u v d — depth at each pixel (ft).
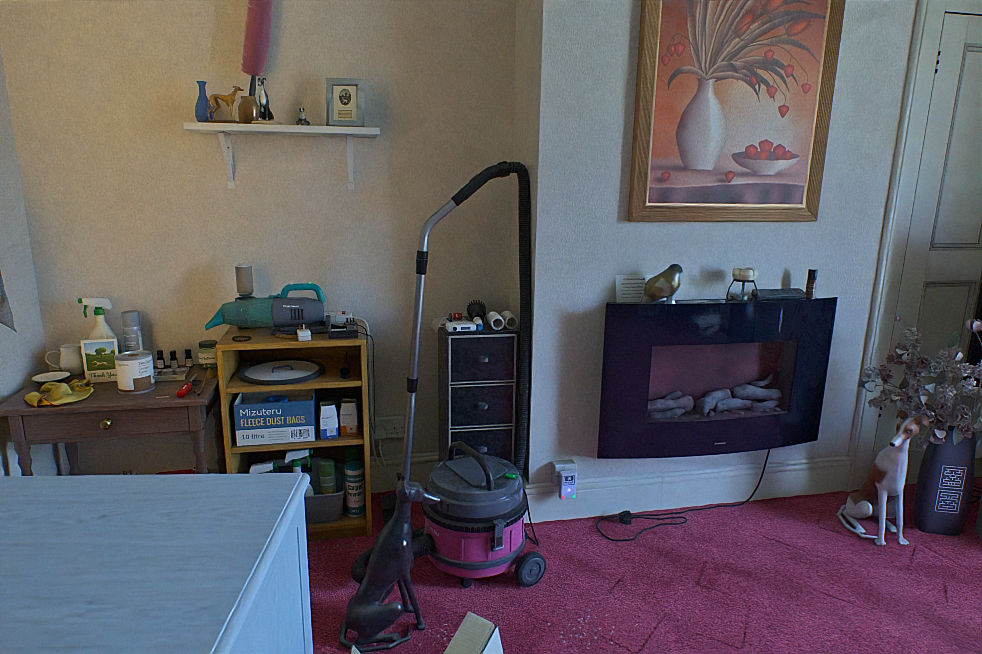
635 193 7.317
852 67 7.643
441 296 8.416
